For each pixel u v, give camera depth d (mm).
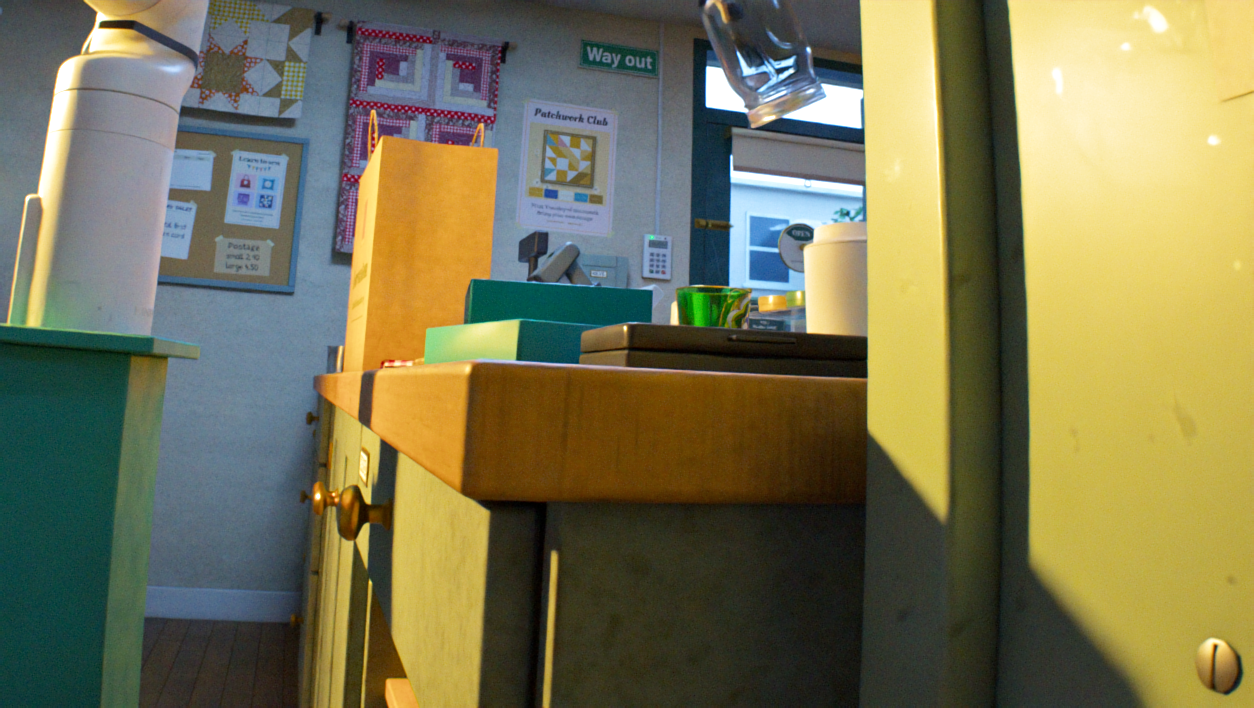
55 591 584
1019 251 238
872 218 280
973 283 244
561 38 3987
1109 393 203
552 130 3898
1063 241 223
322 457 2055
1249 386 167
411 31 3766
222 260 3472
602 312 583
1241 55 175
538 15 3982
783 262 4058
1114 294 205
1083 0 222
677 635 287
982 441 236
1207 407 176
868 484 266
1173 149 192
